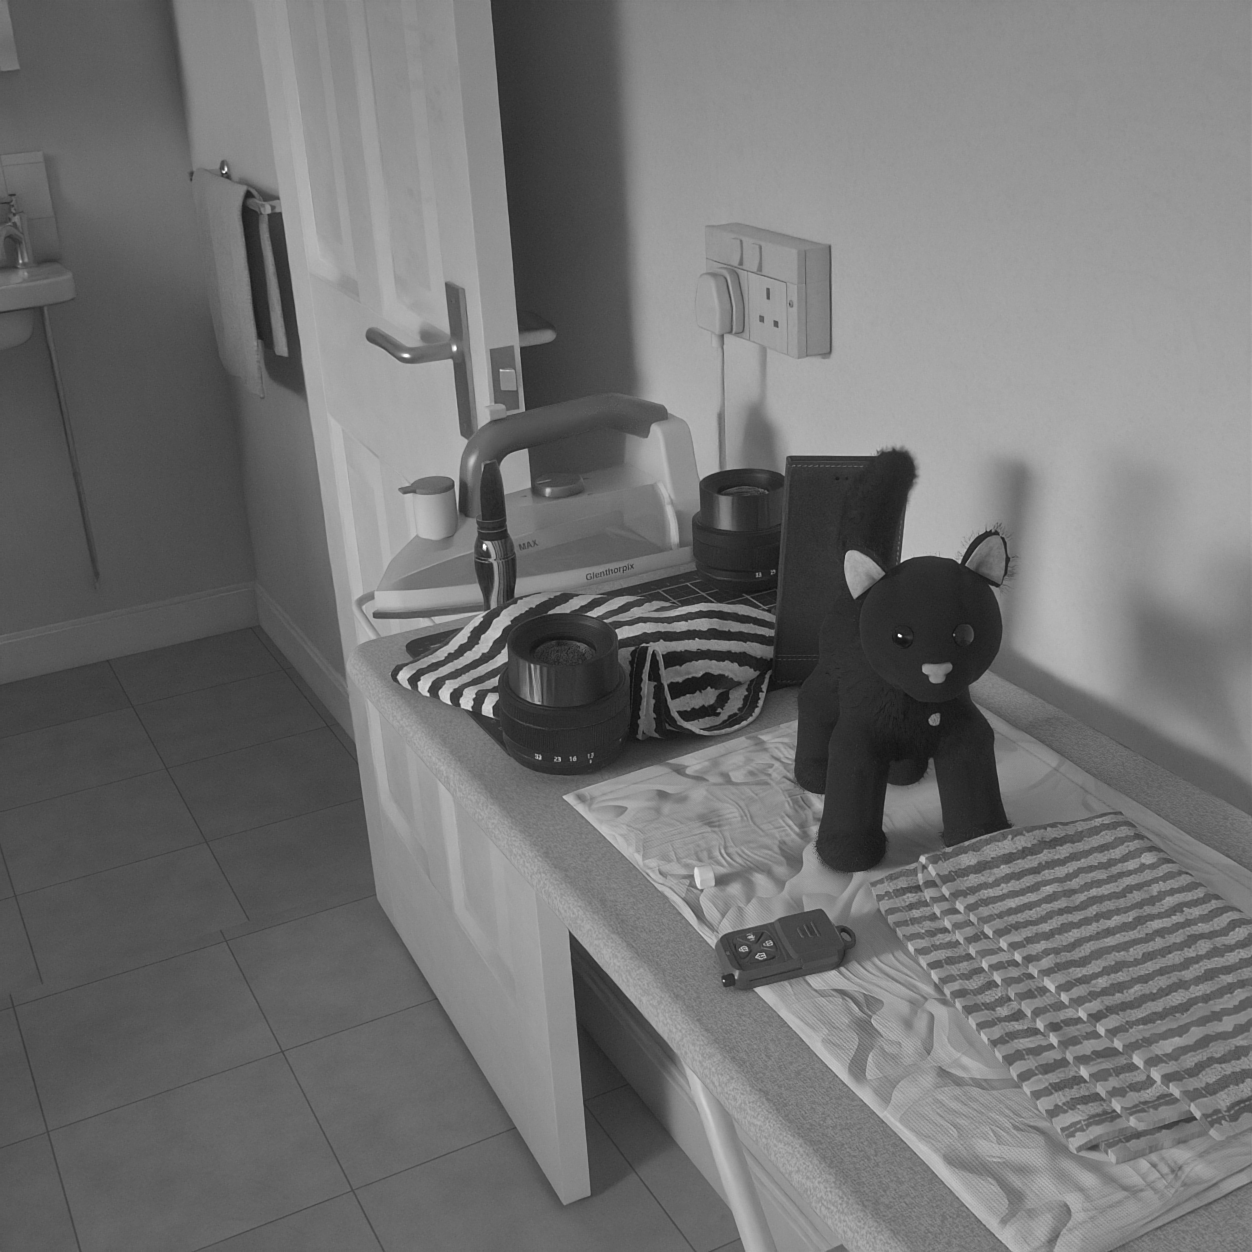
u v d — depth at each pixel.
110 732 3.117
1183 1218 0.653
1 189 3.045
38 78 3.020
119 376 3.266
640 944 0.846
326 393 2.097
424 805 2.097
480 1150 2.003
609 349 1.685
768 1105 0.728
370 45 1.622
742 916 0.861
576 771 0.999
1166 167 0.951
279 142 2.034
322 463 2.205
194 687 3.286
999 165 1.081
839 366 1.308
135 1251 1.876
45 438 3.238
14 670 3.347
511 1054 1.966
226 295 2.765
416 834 2.228
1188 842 0.904
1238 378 0.939
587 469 1.807
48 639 3.359
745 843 0.927
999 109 1.069
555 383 1.832
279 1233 1.891
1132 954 0.785
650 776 1.002
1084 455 1.071
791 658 1.102
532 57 1.690
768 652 1.116
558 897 0.901
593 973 2.157
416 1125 2.050
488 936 1.988
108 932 2.485
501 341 1.499
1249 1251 0.636
